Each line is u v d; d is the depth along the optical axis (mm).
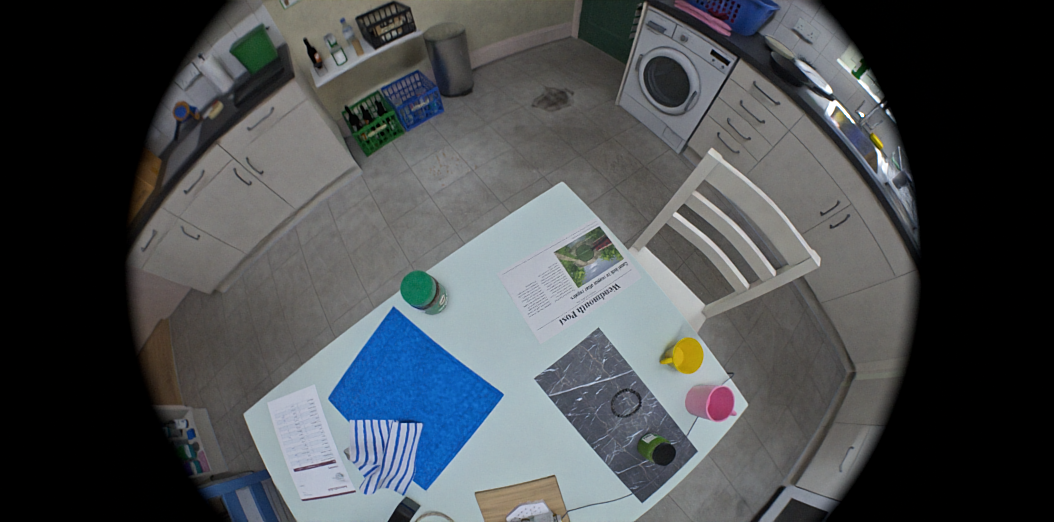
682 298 932
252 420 510
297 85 901
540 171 1658
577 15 2028
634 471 499
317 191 1464
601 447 524
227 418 1096
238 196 1048
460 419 546
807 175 959
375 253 1489
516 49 2121
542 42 2195
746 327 1320
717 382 560
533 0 1738
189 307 1348
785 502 789
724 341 1301
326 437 517
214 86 820
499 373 585
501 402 563
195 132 756
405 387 567
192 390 1125
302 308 1376
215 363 1218
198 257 1028
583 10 1944
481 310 632
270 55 855
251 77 823
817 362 1208
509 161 1686
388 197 1614
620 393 561
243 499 738
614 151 1719
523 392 571
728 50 939
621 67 2087
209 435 991
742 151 1250
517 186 1621
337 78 1410
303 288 1418
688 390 559
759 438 1090
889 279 698
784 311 1340
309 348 1298
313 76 1170
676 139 1640
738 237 635
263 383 1207
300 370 572
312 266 1465
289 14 857
